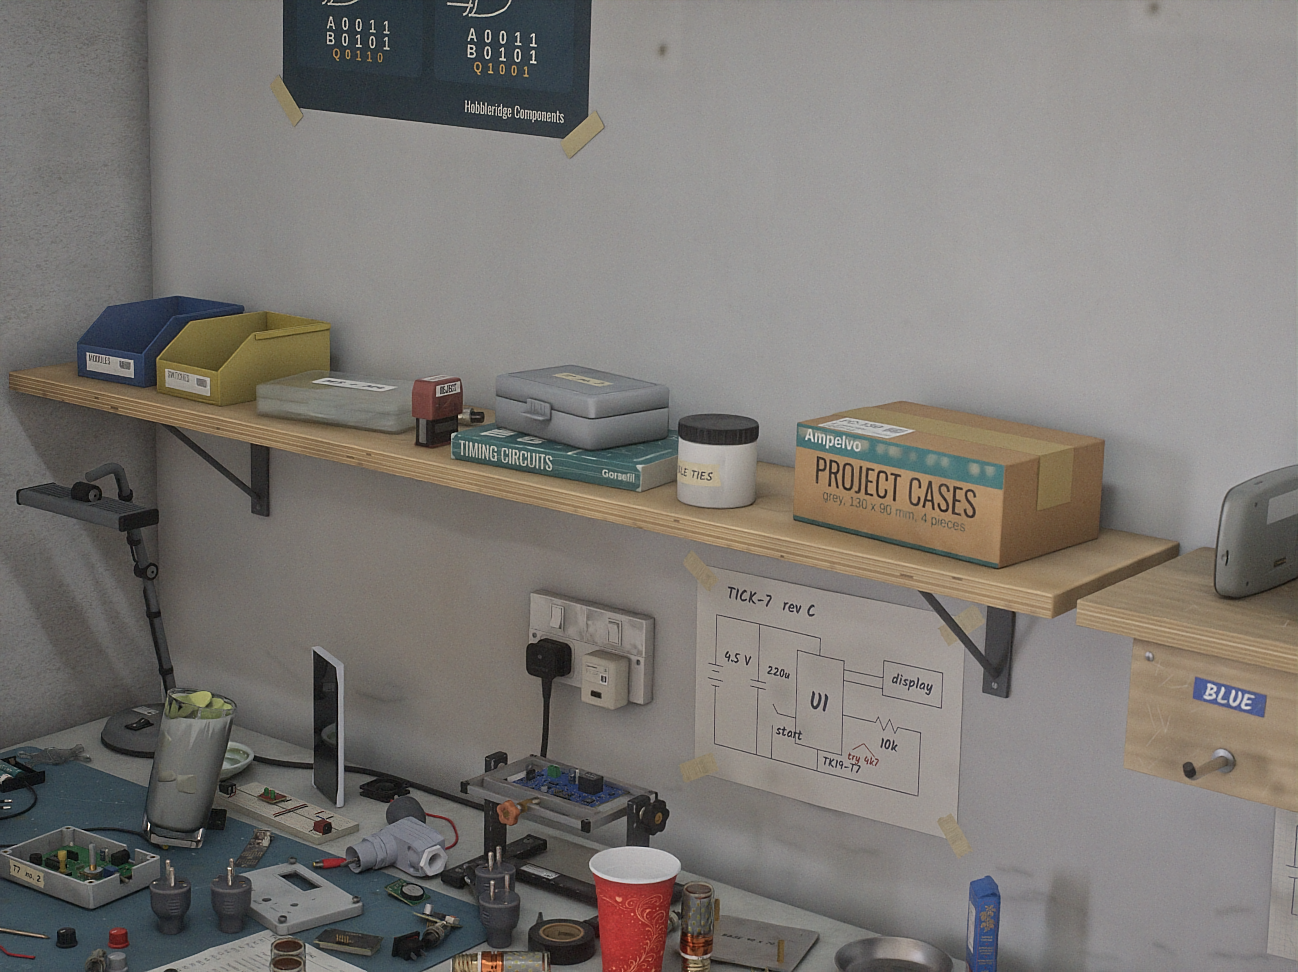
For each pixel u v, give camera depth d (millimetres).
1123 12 1924
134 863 2283
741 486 2037
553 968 2114
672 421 2281
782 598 2233
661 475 2111
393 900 2245
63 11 2552
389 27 2420
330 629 2626
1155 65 1914
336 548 2598
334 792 2480
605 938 2067
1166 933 2042
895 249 2094
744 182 2182
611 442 2141
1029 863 2115
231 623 2727
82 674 2724
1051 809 2092
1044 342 2019
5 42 2499
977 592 1842
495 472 2147
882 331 2117
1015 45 1988
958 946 2178
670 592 2318
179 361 2471
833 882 2254
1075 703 2059
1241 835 1982
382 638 2578
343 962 2106
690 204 2224
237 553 2700
